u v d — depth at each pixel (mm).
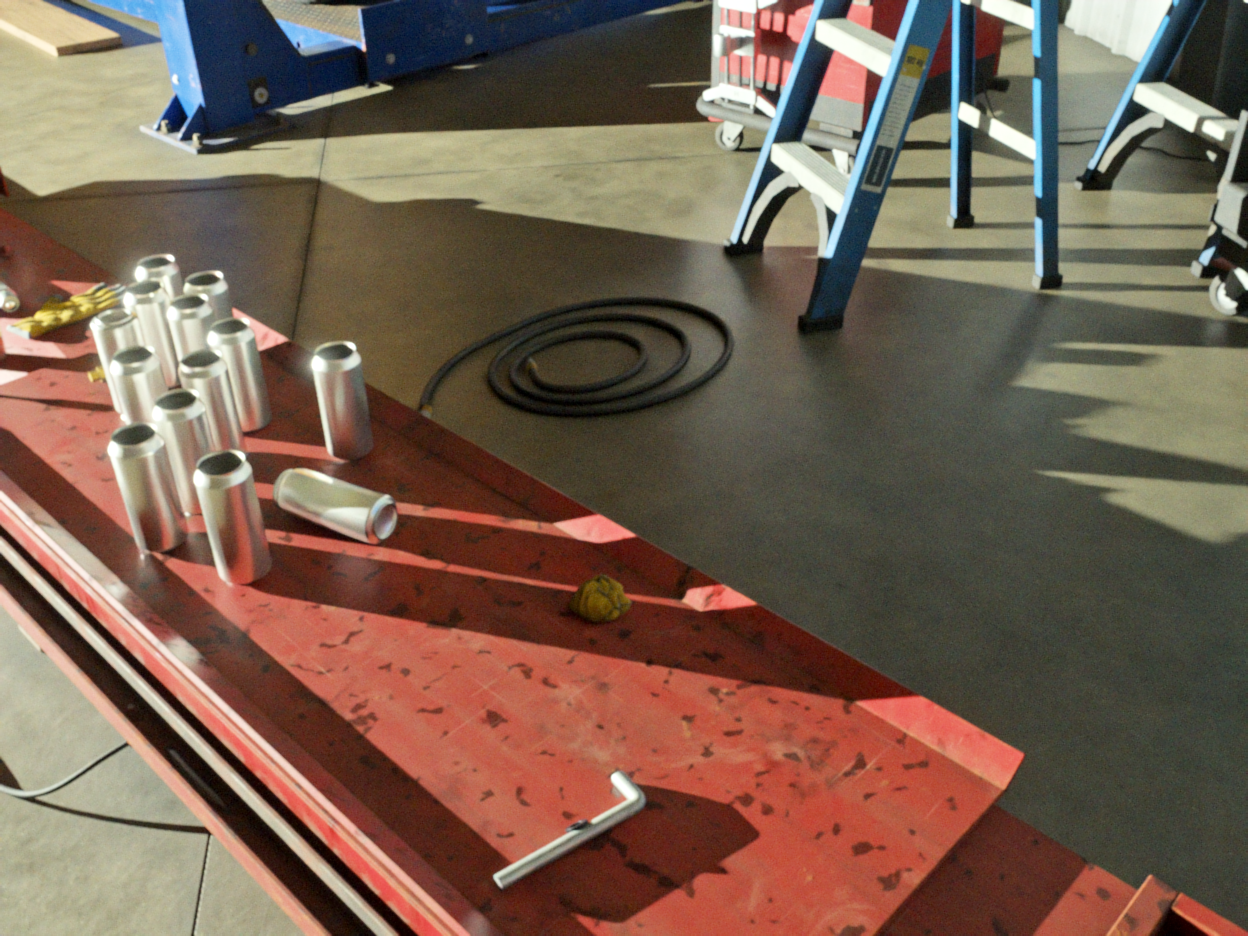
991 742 1226
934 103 3548
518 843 1157
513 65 4554
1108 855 1463
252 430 1797
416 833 1169
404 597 1473
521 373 2514
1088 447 2236
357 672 1362
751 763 1237
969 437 2272
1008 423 2312
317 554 1549
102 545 1573
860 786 1209
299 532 1590
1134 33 4461
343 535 1583
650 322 2690
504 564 1525
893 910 1087
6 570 1709
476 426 2337
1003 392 2413
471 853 1148
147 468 1482
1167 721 1648
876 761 1237
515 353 2590
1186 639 1787
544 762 1243
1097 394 2399
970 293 2802
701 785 1214
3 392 1924
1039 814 1518
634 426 2327
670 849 1148
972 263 2945
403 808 1195
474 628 1422
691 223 3194
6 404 1891
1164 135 3735
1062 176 3445
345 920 1214
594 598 1415
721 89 3482
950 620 1832
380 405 1840
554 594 1473
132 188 3494
